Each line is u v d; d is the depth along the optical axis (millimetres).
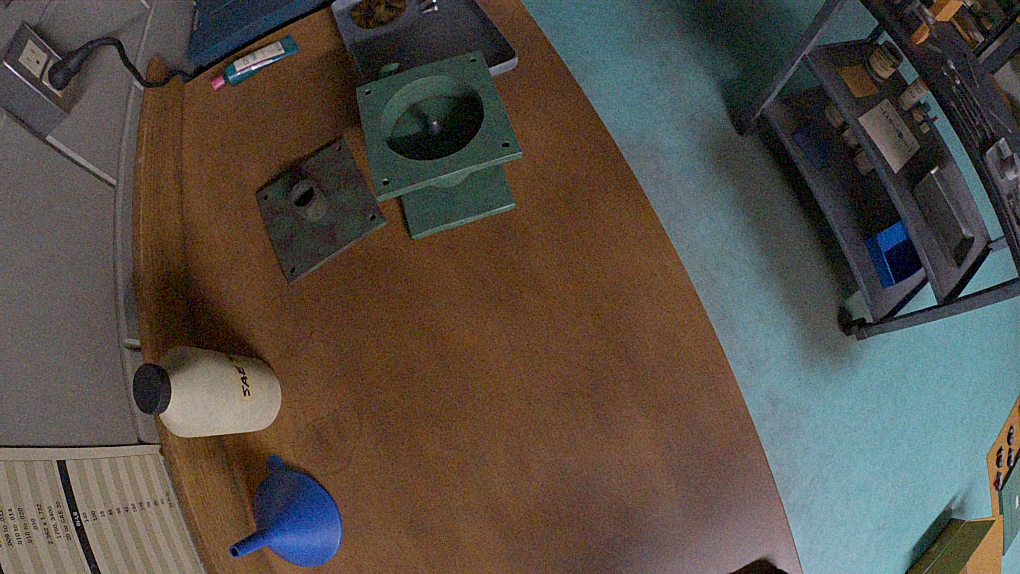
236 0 590
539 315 436
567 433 404
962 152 1574
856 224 1252
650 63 1620
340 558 364
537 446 400
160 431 312
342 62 531
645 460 395
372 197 463
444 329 432
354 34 543
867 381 1254
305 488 370
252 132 504
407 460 396
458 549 371
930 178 957
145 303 348
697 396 411
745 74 1621
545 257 452
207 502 319
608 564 365
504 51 524
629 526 376
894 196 922
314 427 404
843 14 1821
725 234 1413
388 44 534
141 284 353
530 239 457
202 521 297
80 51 210
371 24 535
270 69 535
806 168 1309
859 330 1216
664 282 444
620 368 420
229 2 588
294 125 503
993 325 1283
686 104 1563
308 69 531
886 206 1275
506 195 458
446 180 397
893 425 1198
